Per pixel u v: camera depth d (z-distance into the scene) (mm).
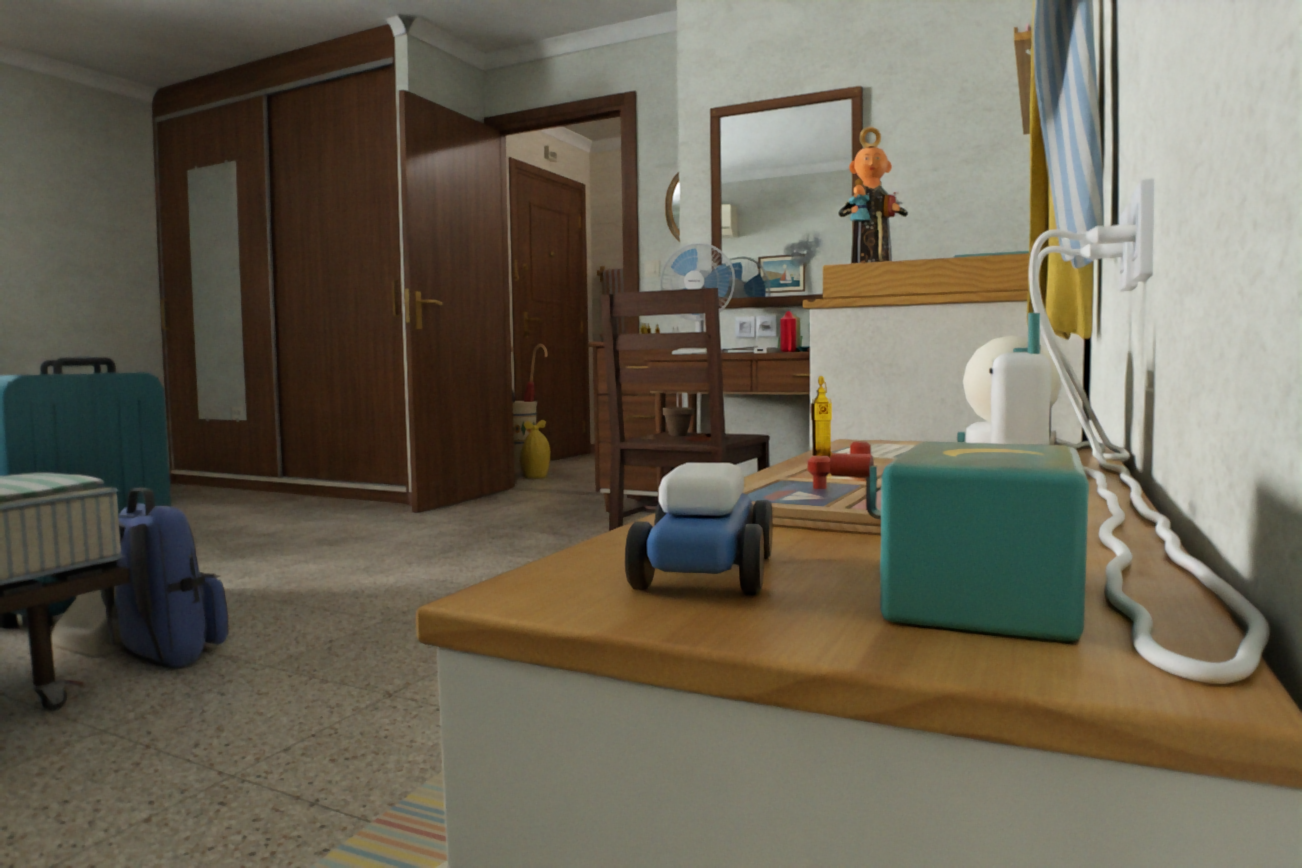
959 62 2921
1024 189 2863
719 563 355
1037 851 258
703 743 308
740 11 3258
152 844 1211
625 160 4199
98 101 4604
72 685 1832
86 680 1863
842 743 284
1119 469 720
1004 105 2868
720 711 304
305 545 3295
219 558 3079
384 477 4339
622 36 4151
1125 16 943
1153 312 698
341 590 2628
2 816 1277
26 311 4299
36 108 4303
